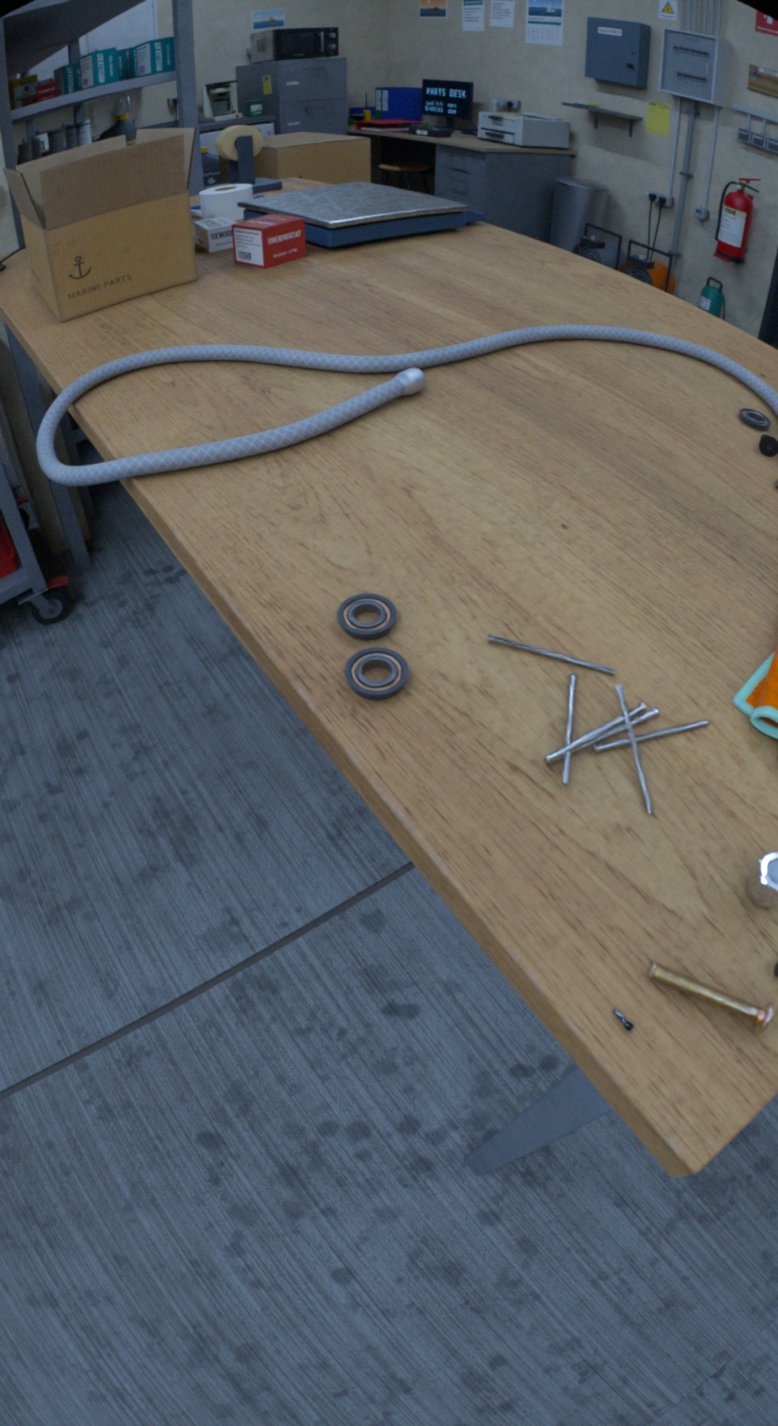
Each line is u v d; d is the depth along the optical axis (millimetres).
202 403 614
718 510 523
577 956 321
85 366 691
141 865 1341
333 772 1466
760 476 559
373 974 1225
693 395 646
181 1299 873
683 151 2519
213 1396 765
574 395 625
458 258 896
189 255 818
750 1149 1005
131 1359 793
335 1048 1147
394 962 1238
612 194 3066
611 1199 978
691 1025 298
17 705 1570
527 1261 923
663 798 369
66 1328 812
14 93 1223
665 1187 982
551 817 364
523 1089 1101
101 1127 1045
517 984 333
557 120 2862
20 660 1653
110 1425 700
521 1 2401
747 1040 291
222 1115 1073
